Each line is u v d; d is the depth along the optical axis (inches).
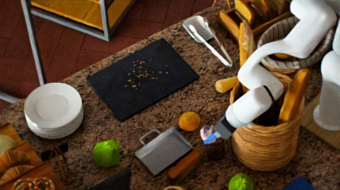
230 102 117.75
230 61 134.71
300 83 108.93
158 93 131.42
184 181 122.54
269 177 122.43
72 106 127.65
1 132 126.95
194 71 133.68
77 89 132.93
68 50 185.99
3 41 188.17
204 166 123.90
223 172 123.19
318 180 121.85
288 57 131.69
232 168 123.53
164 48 136.63
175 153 125.25
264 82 108.04
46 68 183.27
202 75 133.68
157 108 130.26
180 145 126.04
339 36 114.43
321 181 121.74
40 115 127.10
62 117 126.71
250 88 108.90
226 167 123.67
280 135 116.79
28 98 128.46
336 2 109.32
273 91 108.01
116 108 130.03
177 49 136.94
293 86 110.03
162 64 134.73
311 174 122.48
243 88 119.86
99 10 189.04
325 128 125.99
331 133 125.87
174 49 136.48
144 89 131.96
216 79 133.12
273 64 130.80
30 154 120.63
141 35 187.77
